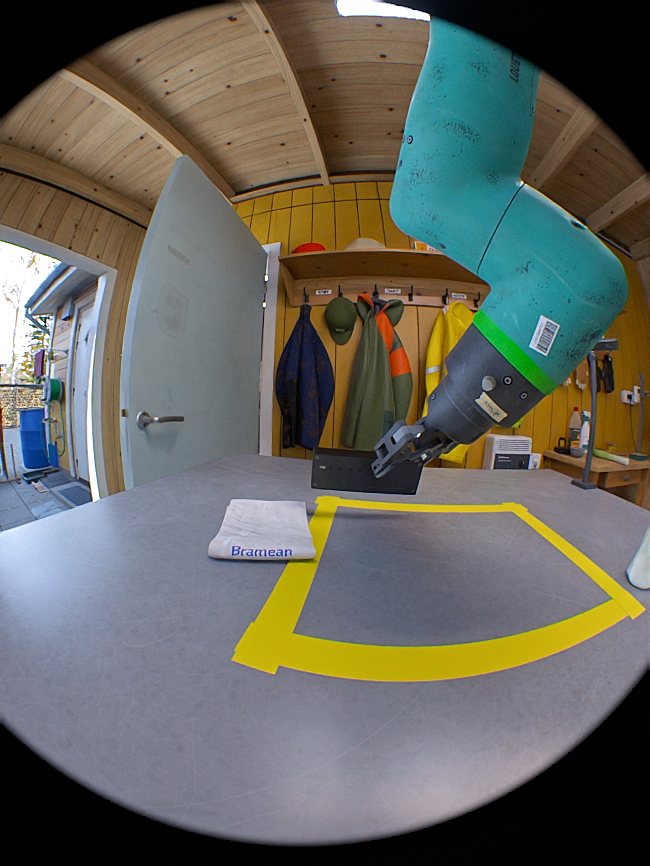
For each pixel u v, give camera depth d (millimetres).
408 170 112
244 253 1036
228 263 920
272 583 203
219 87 361
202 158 890
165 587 173
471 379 171
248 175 1154
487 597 149
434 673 89
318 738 54
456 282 1021
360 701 79
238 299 1049
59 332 2100
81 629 90
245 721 63
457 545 250
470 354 170
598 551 130
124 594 147
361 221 1140
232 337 1039
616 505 200
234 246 939
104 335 1347
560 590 113
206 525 307
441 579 192
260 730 58
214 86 347
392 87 347
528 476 493
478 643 102
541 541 206
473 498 398
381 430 1064
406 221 155
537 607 110
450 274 974
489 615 126
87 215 874
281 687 92
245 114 591
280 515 338
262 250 1222
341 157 978
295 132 766
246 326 1156
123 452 565
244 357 1166
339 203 1160
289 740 53
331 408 1271
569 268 73
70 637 77
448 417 210
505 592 146
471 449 1085
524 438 904
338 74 317
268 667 108
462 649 102
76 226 836
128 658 86
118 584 157
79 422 2007
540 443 957
